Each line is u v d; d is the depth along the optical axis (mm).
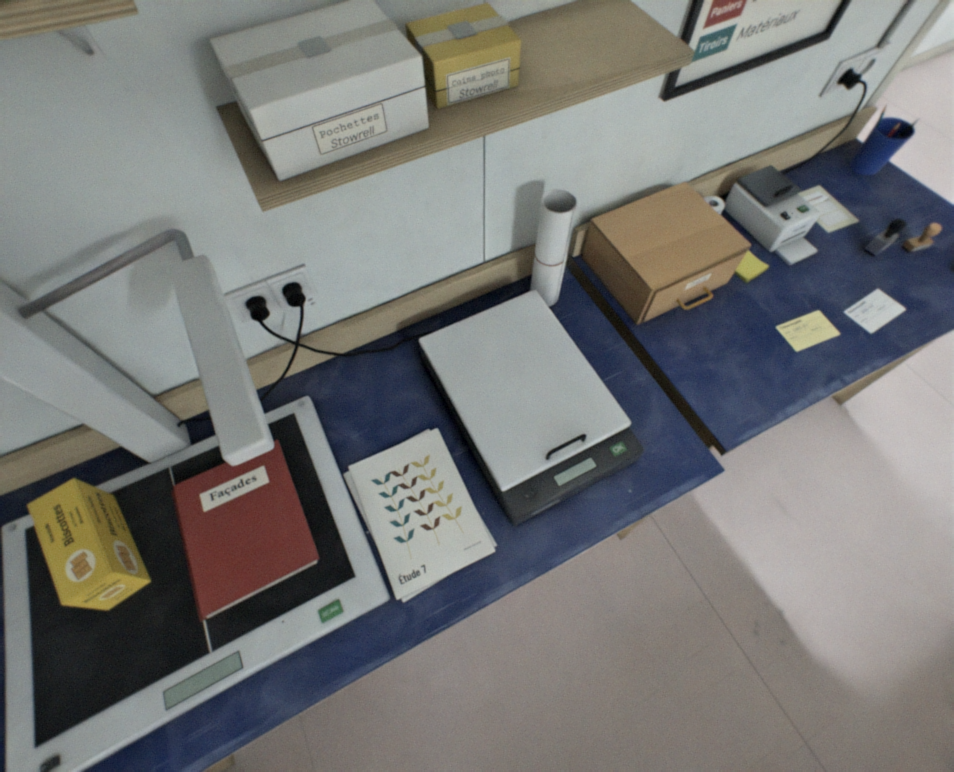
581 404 1035
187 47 623
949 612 1612
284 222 876
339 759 1445
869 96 1449
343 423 1113
